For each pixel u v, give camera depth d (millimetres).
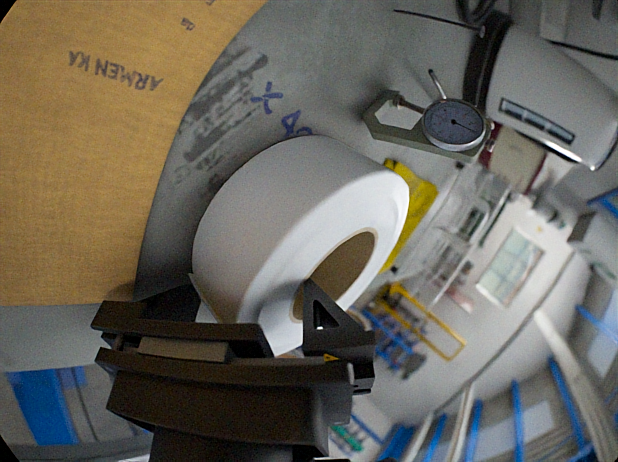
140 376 74
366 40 137
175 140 101
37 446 107
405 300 6194
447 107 153
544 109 213
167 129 91
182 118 97
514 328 4570
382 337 6471
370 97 173
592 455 955
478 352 5003
